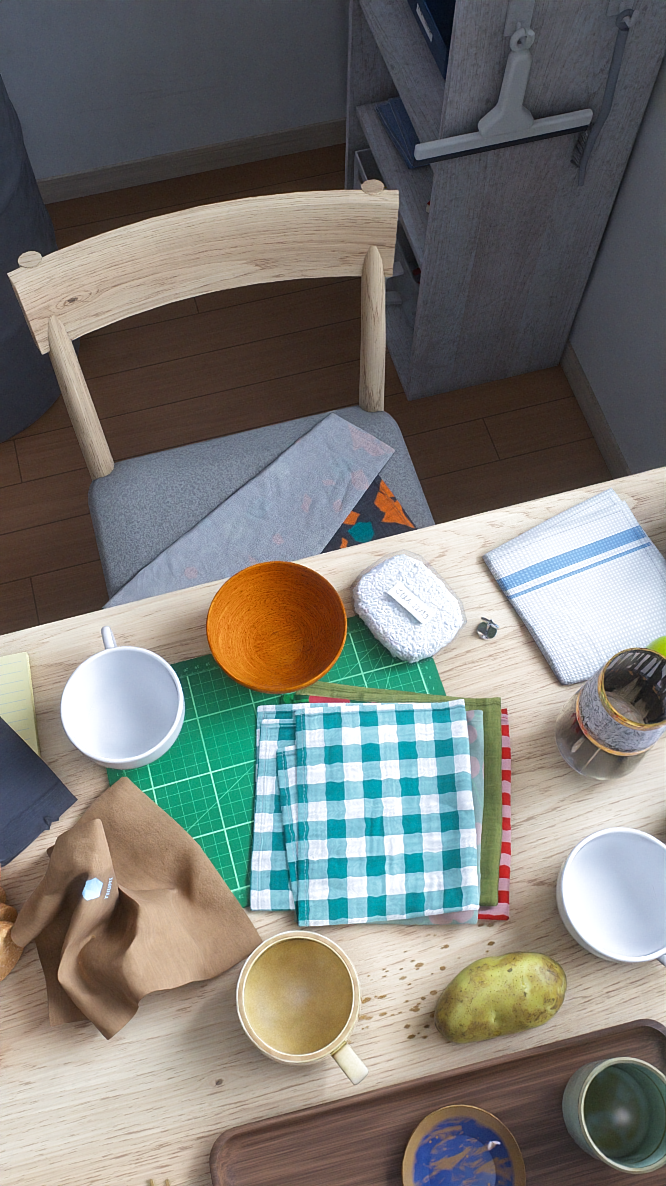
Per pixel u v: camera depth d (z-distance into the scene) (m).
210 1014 0.815
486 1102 0.787
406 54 1.532
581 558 0.968
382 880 0.840
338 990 0.810
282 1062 0.758
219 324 1.954
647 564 0.965
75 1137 0.779
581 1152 0.774
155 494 1.296
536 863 0.865
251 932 0.838
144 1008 0.817
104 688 0.904
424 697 0.916
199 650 0.940
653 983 0.827
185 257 1.102
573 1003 0.821
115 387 1.894
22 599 1.720
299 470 1.308
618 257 1.612
